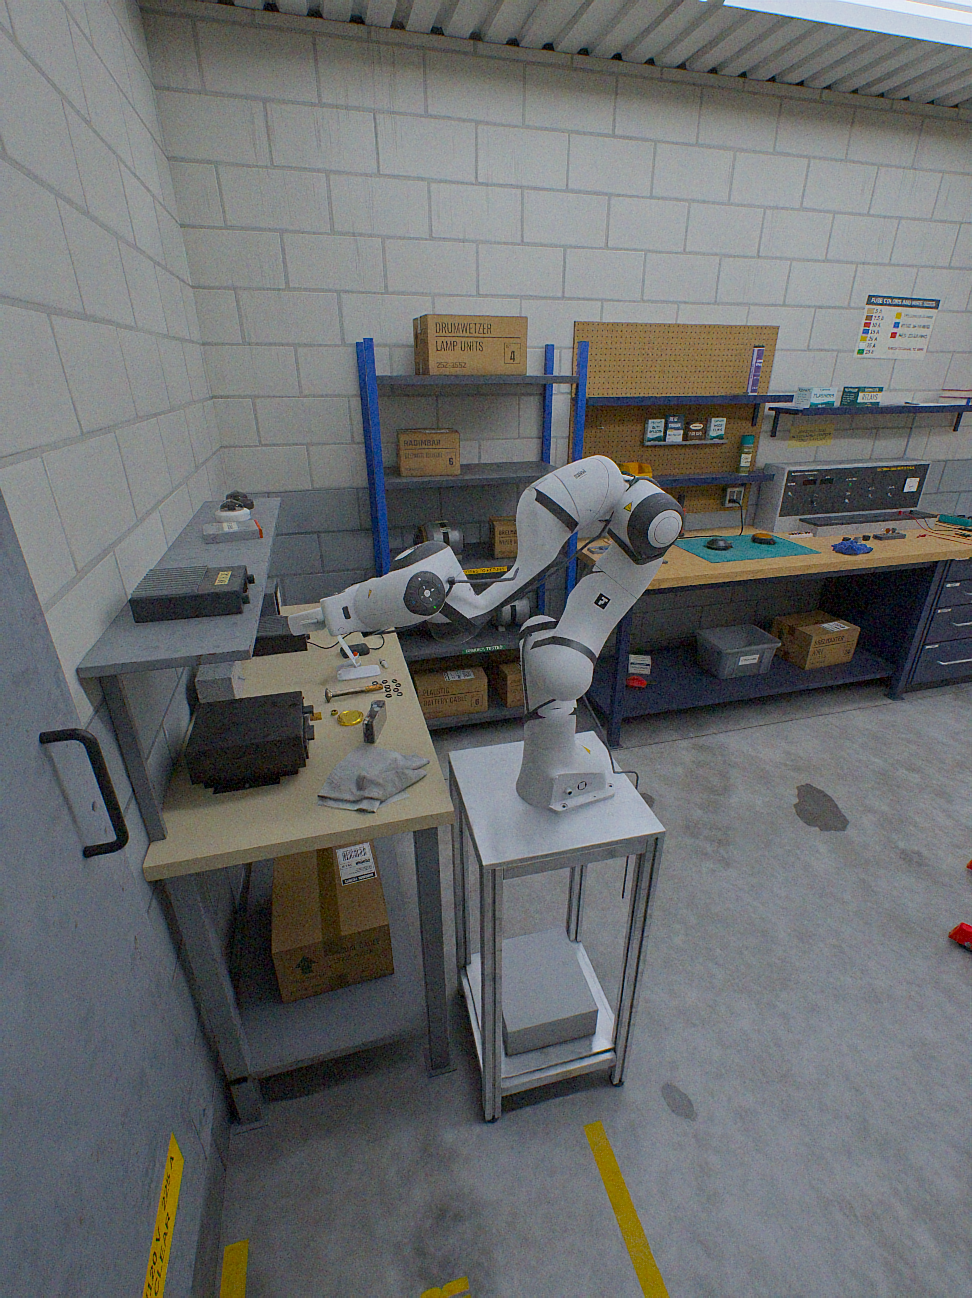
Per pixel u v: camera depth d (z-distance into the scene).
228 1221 1.360
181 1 2.076
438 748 3.052
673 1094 1.600
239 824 1.234
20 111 0.998
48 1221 0.413
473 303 2.706
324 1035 1.541
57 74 1.189
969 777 2.843
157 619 1.118
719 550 3.081
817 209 2.951
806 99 2.738
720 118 2.673
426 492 2.996
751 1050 1.703
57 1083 0.444
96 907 0.541
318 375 2.656
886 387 3.469
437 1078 1.635
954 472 3.863
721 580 2.776
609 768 1.436
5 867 0.412
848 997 1.847
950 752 3.028
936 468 3.809
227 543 1.619
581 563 3.396
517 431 2.995
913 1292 1.258
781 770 2.890
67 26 1.284
